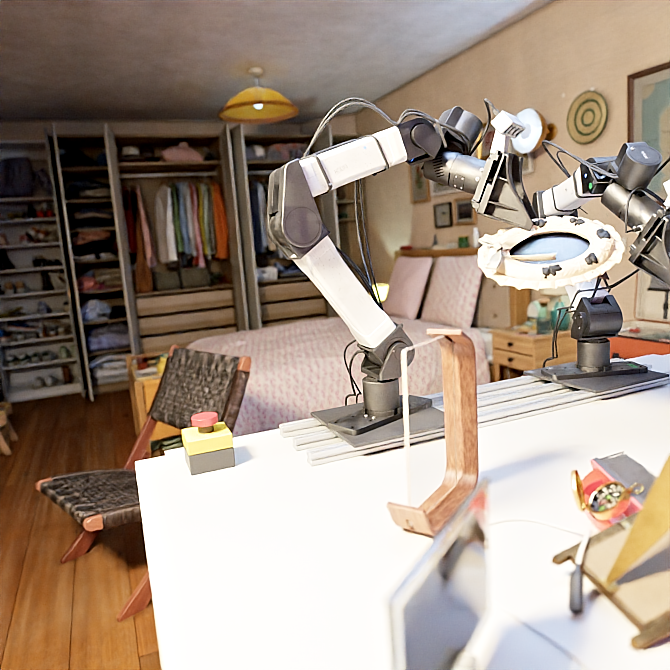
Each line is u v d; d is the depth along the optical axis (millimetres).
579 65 3261
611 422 914
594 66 3167
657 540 449
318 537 624
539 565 538
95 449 3651
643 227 916
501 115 832
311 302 5934
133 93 4648
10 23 3093
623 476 617
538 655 422
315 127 6178
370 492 727
